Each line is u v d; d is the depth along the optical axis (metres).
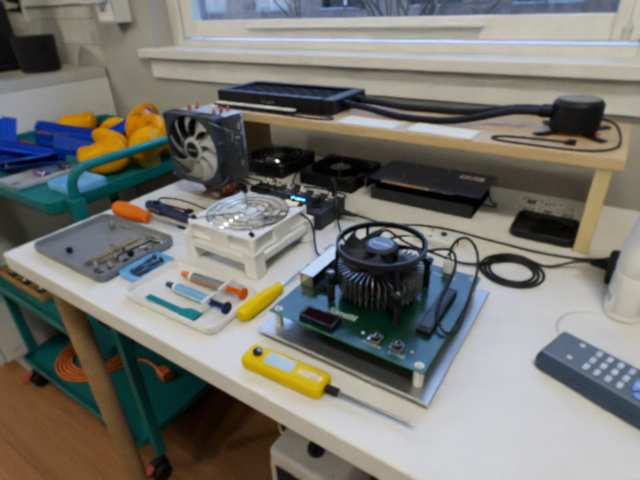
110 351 0.927
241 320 0.484
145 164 0.959
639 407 0.343
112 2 1.197
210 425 1.270
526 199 0.745
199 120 0.698
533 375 0.403
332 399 0.387
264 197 0.645
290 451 0.910
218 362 0.433
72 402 1.364
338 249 0.428
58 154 0.944
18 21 1.588
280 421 0.397
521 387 0.391
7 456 1.206
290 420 0.386
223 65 1.121
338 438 0.356
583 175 0.780
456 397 0.384
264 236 0.563
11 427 1.290
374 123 0.689
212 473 1.140
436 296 0.462
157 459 1.128
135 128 0.998
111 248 0.627
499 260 0.570
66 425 1.289
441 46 0.882
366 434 0.355
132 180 0.869
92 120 1.151
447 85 0.833
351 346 0.431
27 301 1.125
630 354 0.421
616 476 0.316
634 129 0.710
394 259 0.434
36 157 0.924
